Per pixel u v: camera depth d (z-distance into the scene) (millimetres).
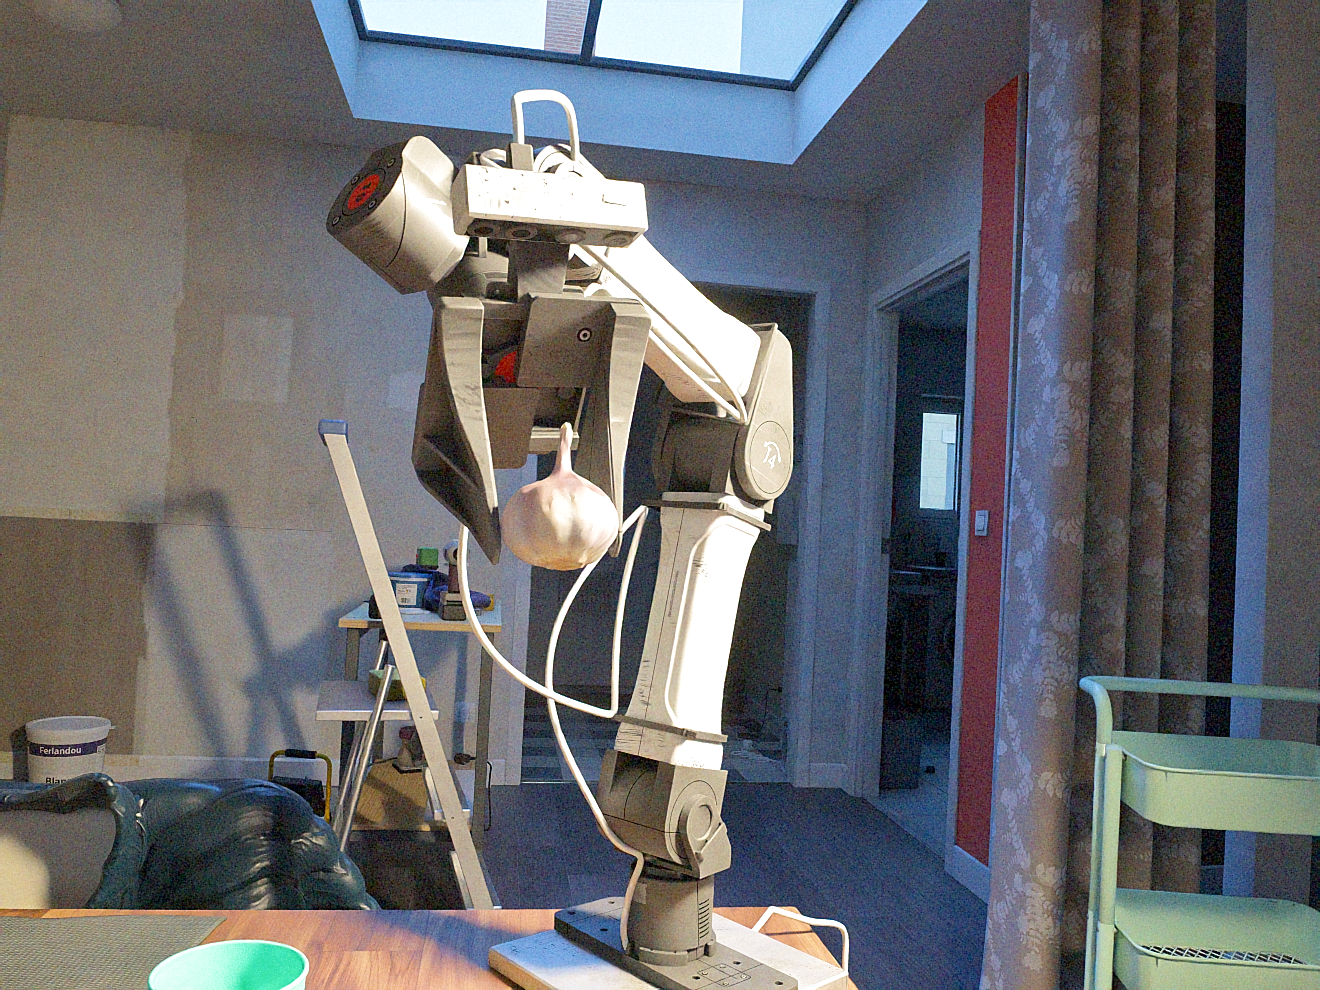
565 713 5720
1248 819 1483
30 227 3849
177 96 3627
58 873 907
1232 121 3238
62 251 3866
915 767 4375
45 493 3834
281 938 768
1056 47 2133
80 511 3853
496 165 551
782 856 3385
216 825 908
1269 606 2108
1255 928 1742
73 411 3858
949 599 6435
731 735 5342
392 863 3119
